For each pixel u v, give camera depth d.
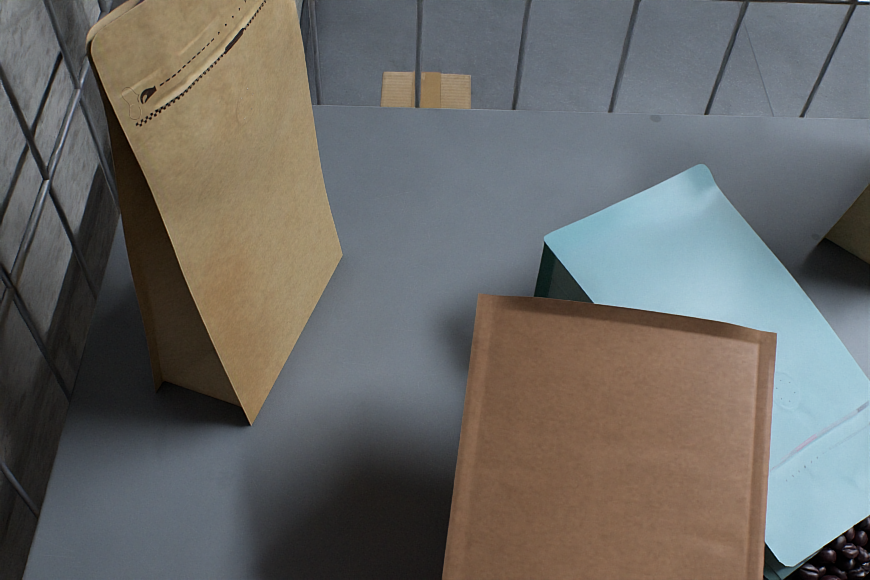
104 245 0.738
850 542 0.502
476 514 0.409
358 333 0.581
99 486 0.515
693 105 1.995
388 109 0.703
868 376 0.574
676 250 0.547
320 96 0.716
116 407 0.545
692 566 0.399
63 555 0.491
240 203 0.469
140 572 0.487
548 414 0.417
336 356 0.571
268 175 0.491
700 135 0.697
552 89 2.011
